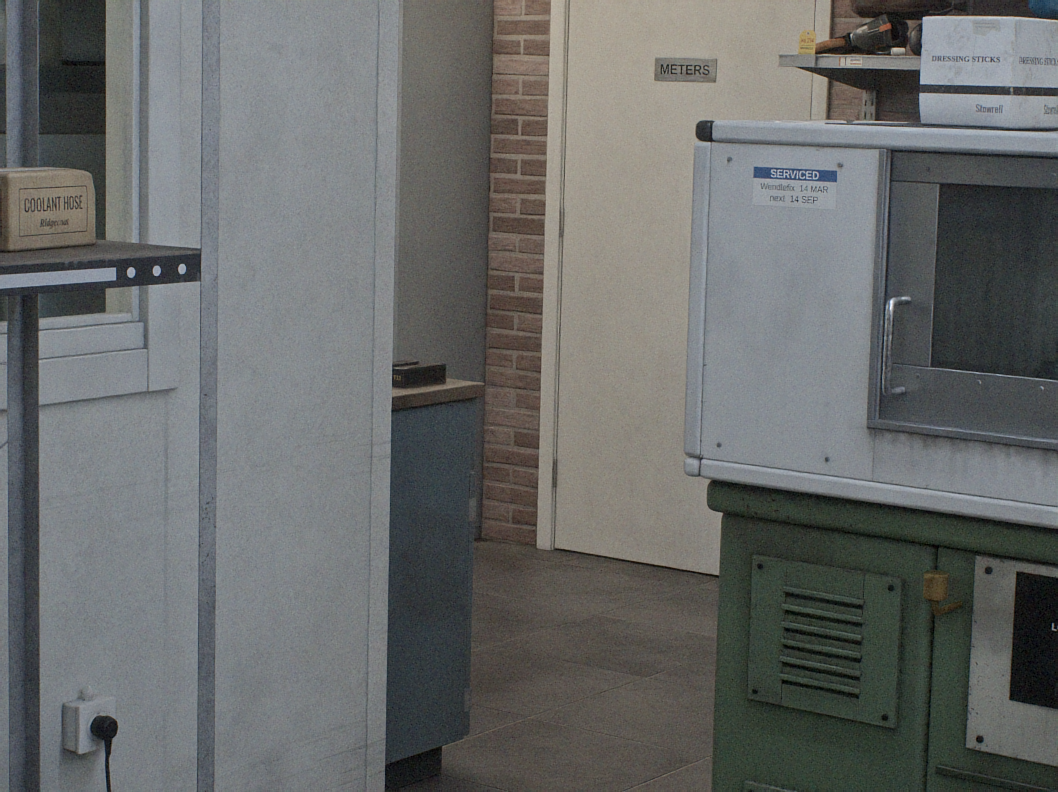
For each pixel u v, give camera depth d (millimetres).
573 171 7383
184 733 4211
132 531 4056
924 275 3587
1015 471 3508
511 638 6366
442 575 5016
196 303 4125
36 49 3629
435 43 7287
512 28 7472
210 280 3434
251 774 4366
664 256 7210
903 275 3608
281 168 4264
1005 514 3520
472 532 5089
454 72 7377
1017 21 3605
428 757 5074
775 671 3832
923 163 3571
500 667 6050
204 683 3511
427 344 7406
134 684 4097
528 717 5590
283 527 4368
